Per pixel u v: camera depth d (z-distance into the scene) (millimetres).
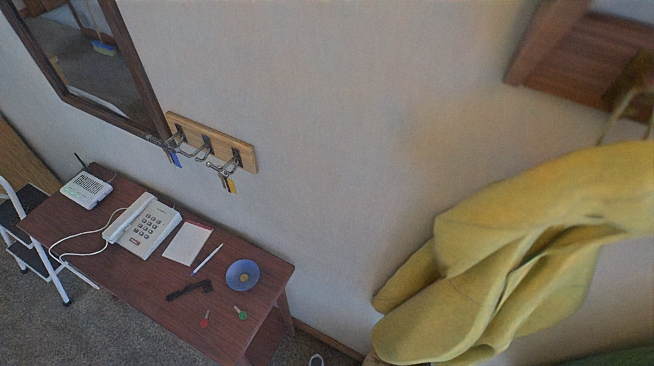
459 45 389
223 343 931
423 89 452
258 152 754
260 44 530
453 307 495
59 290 1648
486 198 361
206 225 1167
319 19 451
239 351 920
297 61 520
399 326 717
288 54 519
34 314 1696
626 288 524
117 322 1691
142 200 1158
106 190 1217
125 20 645
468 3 354
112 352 1602
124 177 1295
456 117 458
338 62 486
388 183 621
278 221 958
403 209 654
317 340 1670
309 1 439
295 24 474
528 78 361
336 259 955
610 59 312
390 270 852
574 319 643
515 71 335
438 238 434
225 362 901
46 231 1133
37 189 1636
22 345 1600
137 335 1656
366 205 703
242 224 1105
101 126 1094
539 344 768
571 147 410
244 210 1017
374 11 408
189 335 941
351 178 663
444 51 403
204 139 785
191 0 532
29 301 1737
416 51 419
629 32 290
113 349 1610
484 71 397
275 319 1536
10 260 1878
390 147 556
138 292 1013
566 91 351
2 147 1645
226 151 782
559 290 477
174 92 744
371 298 1035
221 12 521
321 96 548
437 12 375
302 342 1662
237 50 563
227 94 660
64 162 1686
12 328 1647
